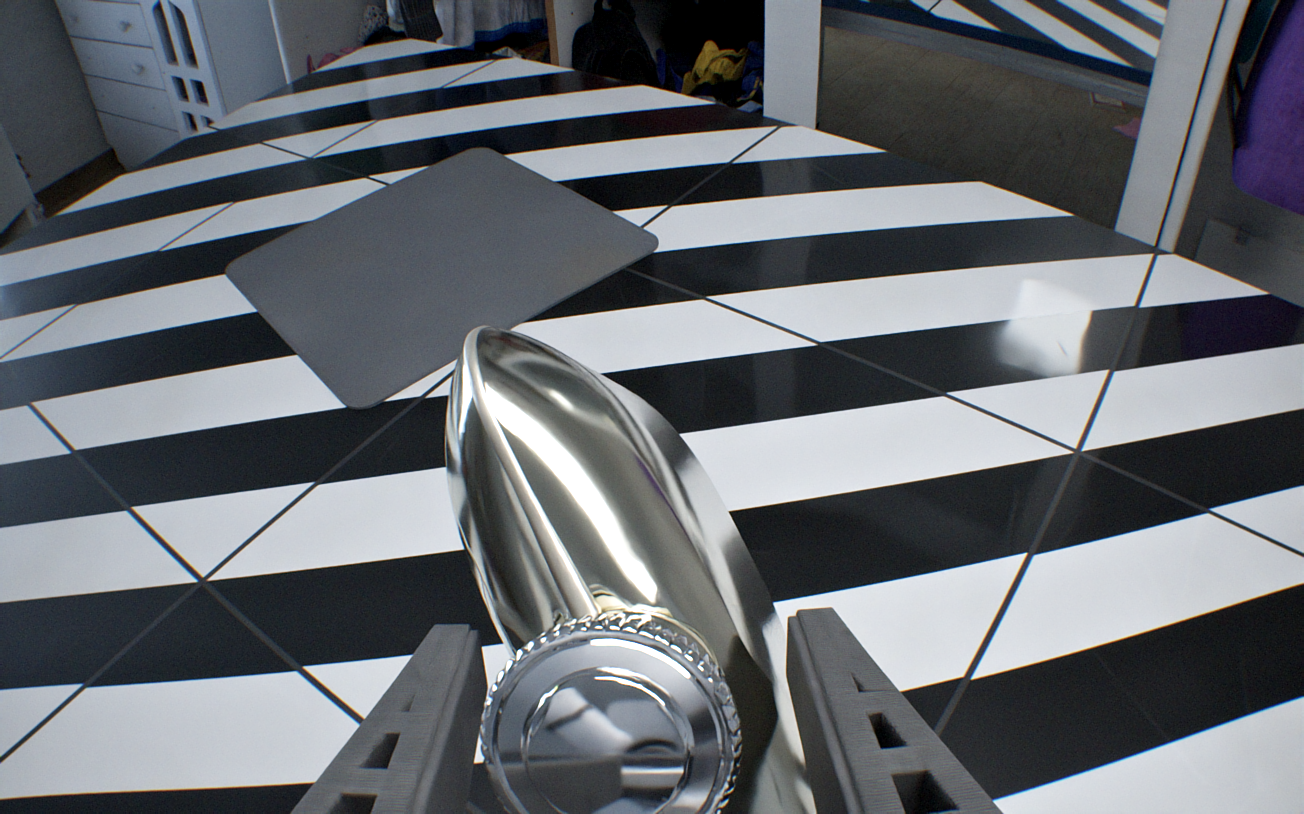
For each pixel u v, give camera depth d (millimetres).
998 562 560
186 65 2310
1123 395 667
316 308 787
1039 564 556
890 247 821
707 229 851
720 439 652
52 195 2951
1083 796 438
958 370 695
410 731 77
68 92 2854
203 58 2236
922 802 69
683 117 1033
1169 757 448
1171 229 1060
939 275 788
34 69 2709
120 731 488
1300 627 499
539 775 70
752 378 697
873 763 70
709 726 70
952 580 553
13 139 2742
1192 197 1450
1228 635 501
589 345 734
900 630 529
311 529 605
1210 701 470
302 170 998
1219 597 523
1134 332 724
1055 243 825
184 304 814
